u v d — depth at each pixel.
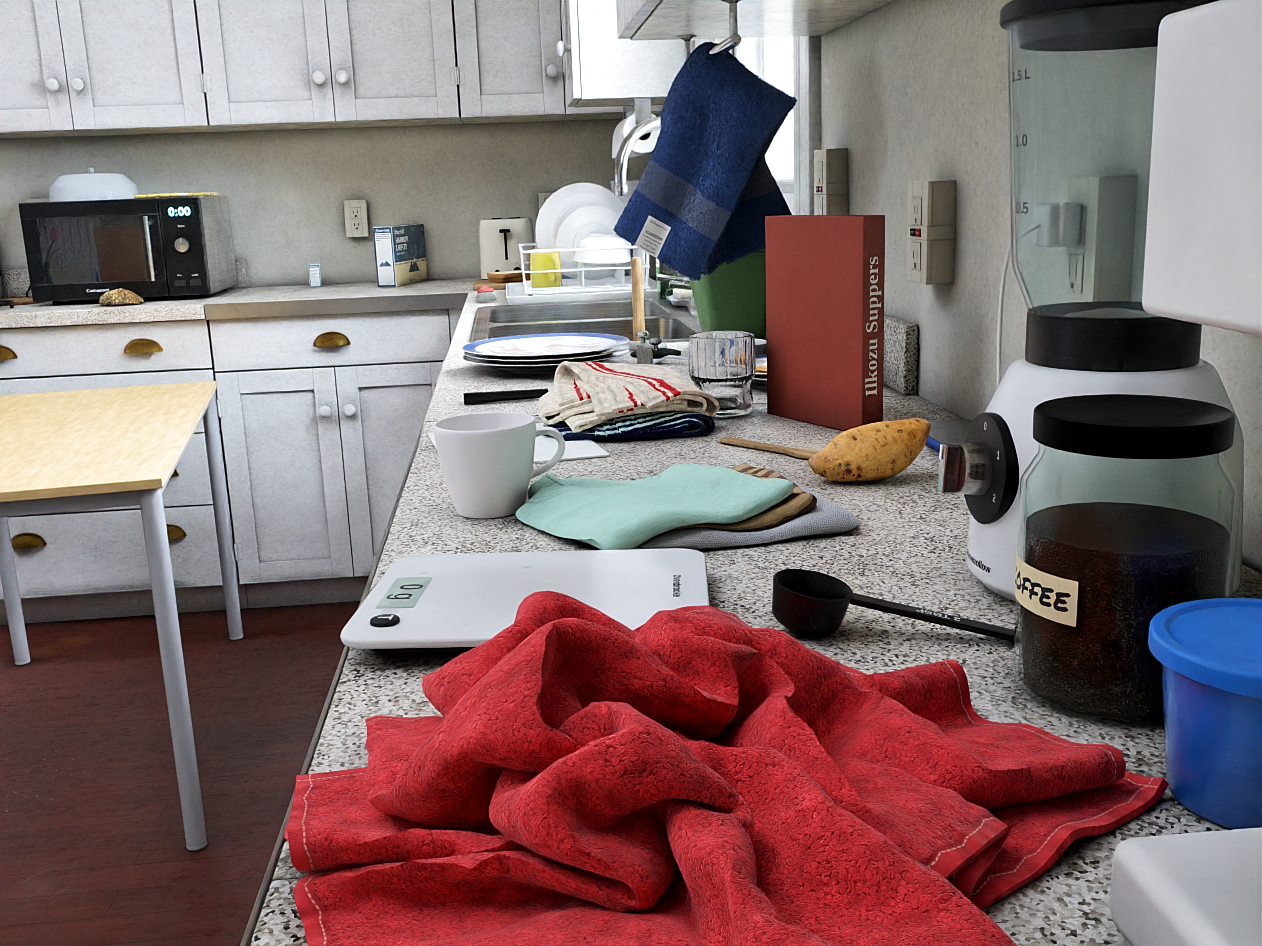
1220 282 0.336
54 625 3.525
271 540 3.497
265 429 3.422
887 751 0.520
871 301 1.263
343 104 3.499
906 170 1.519
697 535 0.901
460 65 3.508
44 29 3.374
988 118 1.255
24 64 3.396
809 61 1.886
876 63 1.614
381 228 3.623
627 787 0.438
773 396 1.418
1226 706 0.483
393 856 0.463
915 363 1.515
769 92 1.575
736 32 1.446
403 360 3.411
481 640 0.695
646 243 1.675
